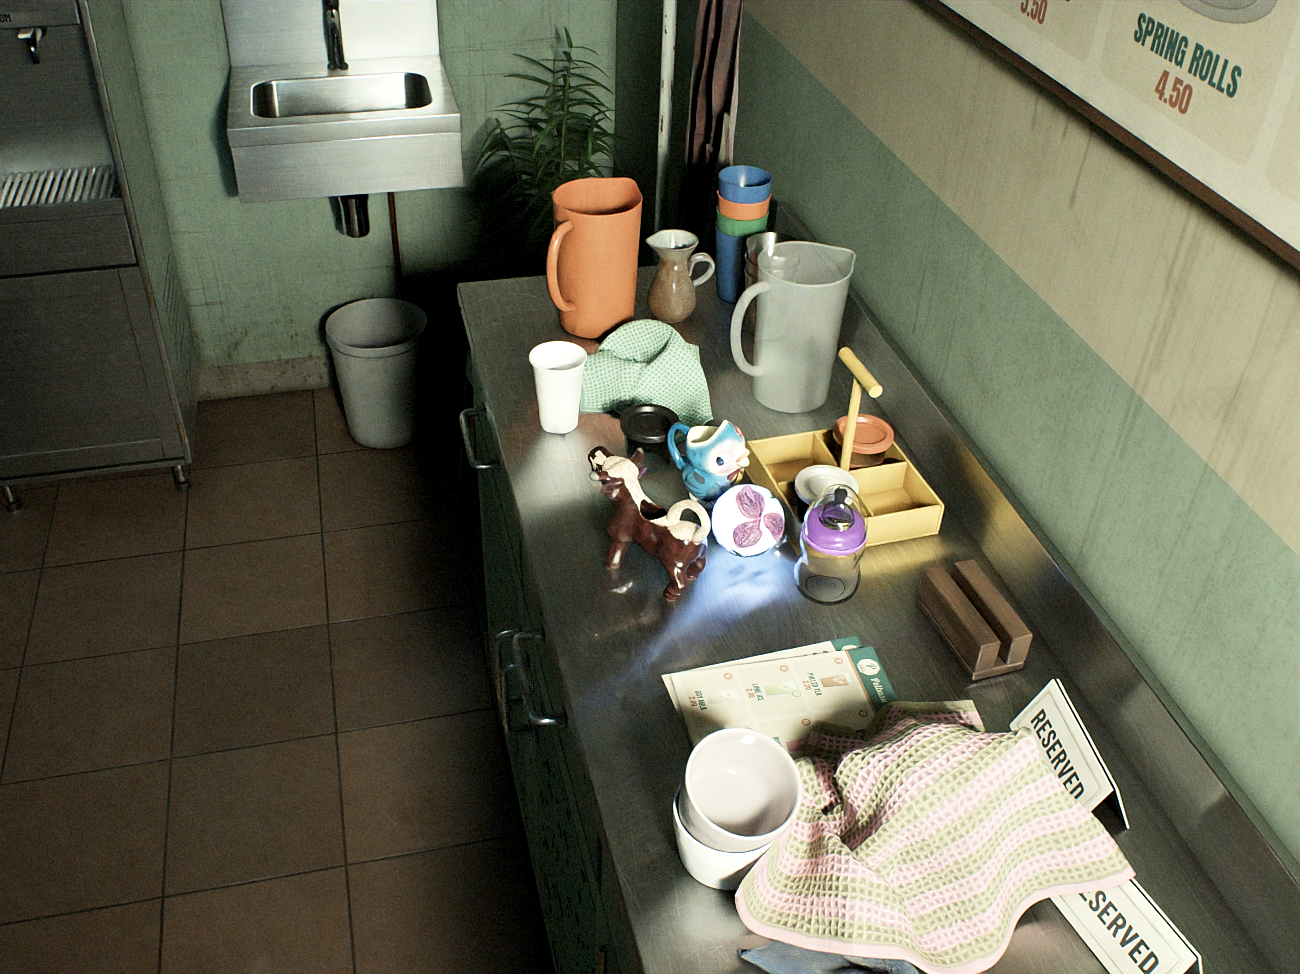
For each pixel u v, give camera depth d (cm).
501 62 279.2
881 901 95.0
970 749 95.6
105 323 251.7
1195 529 102.3
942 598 123.3
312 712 231.6
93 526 272.0
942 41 133.7
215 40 260.5
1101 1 102.2
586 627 124.7
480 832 211.6
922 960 93.7
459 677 240.3
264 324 304.2
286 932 194.6
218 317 299.9
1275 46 83.7
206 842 207.4
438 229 300.5
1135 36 98.5
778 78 184.1
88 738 224.2
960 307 137.8
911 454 150.7
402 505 282.0
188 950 191.2
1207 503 100.3
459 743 227.1
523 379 160.9
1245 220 89.2
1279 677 94.3
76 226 237.2
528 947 194.4
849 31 157.1
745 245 172.5
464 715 232.5
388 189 251.7
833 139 166.8
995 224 127.9
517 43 277.5
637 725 114.6
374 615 253.1
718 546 135.6
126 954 190.1
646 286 182.3
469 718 232.0
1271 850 94.8
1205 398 98.9
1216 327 96.5
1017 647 119.4
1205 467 100.0
